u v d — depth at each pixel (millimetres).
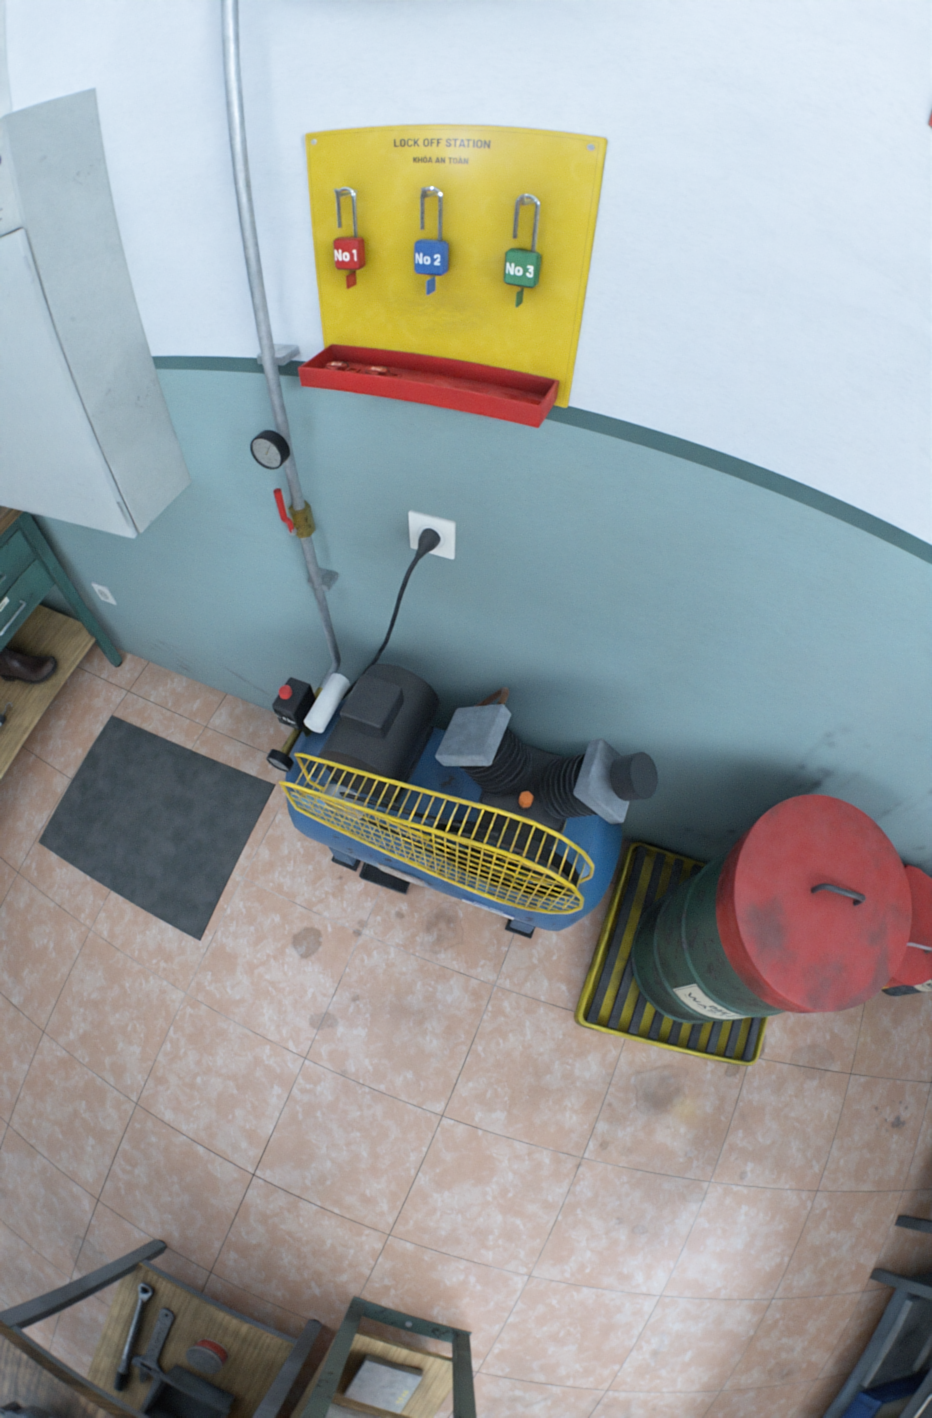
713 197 388
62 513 969
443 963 1497
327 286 610
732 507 705
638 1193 1145
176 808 1685
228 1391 583
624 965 1498
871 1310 767
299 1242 1033
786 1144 1188
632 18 233
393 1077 1321
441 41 301
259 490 1013
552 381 640
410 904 1582
